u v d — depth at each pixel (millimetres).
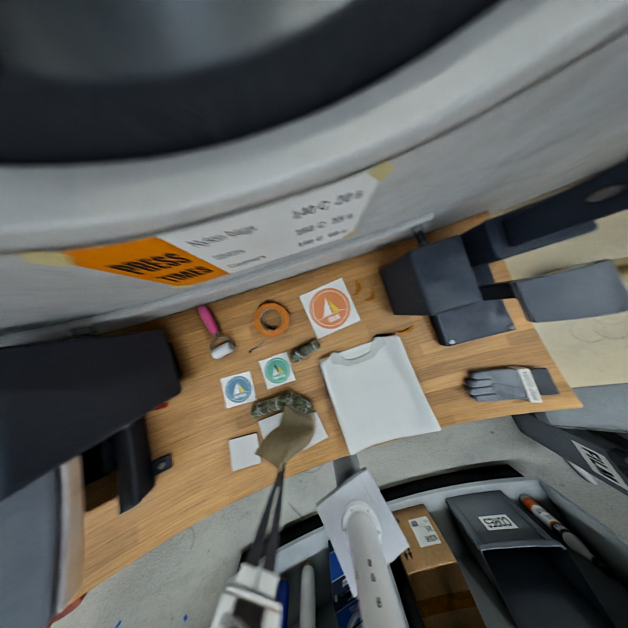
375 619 386
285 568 1146
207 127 126
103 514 487
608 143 393
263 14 107
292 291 500
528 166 338
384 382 484
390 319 498
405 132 135
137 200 132
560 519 1156
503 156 269
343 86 130
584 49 148
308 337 497
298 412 479
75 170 132
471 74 134
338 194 200
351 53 120
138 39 106
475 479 1222
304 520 1262
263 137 133
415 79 134
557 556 1038
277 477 323
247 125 130
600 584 1082
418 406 457
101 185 132
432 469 1274
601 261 310
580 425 833
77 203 132
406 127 134
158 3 107
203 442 490
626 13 142
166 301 356
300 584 1145
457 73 134
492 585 1042
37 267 199
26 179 132
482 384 477
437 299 334
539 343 497
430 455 1276
